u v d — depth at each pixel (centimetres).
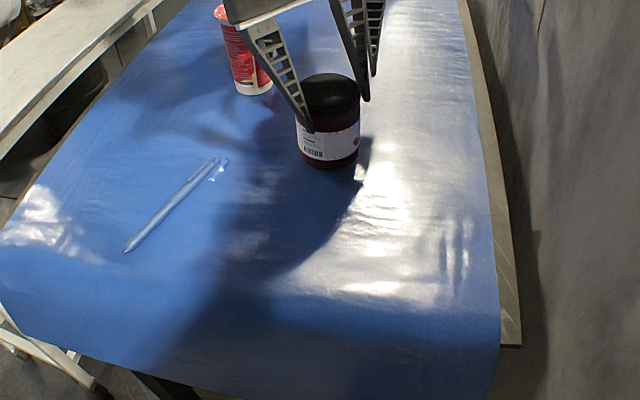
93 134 52.2
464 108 52.1
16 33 211.9
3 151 68.5
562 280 32.3
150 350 38.2
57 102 172.5
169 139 50.3
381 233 39.7
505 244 38.3
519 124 49.2
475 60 60.3
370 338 33.1
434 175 44.4
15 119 70.1
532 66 44.6
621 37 24.0
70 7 107.4
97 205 43.5
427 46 63.0
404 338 32.8
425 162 45.8
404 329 32.9
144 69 62.5
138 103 56.2
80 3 108.5
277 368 35.6
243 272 36.9
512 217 49.3
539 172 40.9
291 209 42.1
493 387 46.6
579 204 30.6
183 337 36.1
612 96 25.6
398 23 68.6
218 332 35.1
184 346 36.6
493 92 64.3
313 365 34.6
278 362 35.2
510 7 54.3
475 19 82.4
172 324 35.8
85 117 55.0
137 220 41.9
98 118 54.5
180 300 35.5
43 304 39.0
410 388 34.0
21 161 179.8
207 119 52.5
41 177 47.2
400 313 33.6
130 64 64.1
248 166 46.4
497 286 35.0
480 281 35.4
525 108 47.0
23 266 38.4
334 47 63.4
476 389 32.8
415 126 49.9
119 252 39.0
